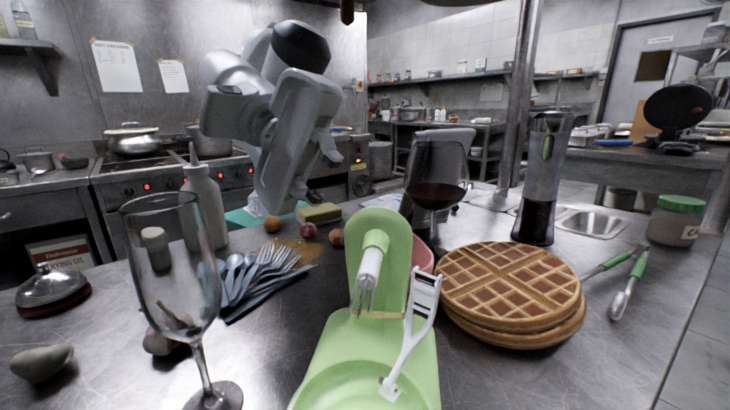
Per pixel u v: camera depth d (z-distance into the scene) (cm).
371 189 248.5
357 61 296.2
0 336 39.7
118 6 185.6
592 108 511.1
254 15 231.6
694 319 154.8
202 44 216.4
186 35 209.5
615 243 58.6
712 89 176.0
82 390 31.6
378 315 30.5
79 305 45.6
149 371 33.6
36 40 147.0
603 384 30.3
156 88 206.8
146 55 199.3
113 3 183.9
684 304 41.2
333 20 270.9
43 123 178.8
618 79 482.7
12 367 30.8
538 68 562.4
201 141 170.6
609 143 156.3
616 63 480.4
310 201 37.9
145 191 153.7
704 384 120.4
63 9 172.3
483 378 31.4
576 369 32.1
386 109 473.7
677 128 144.9
